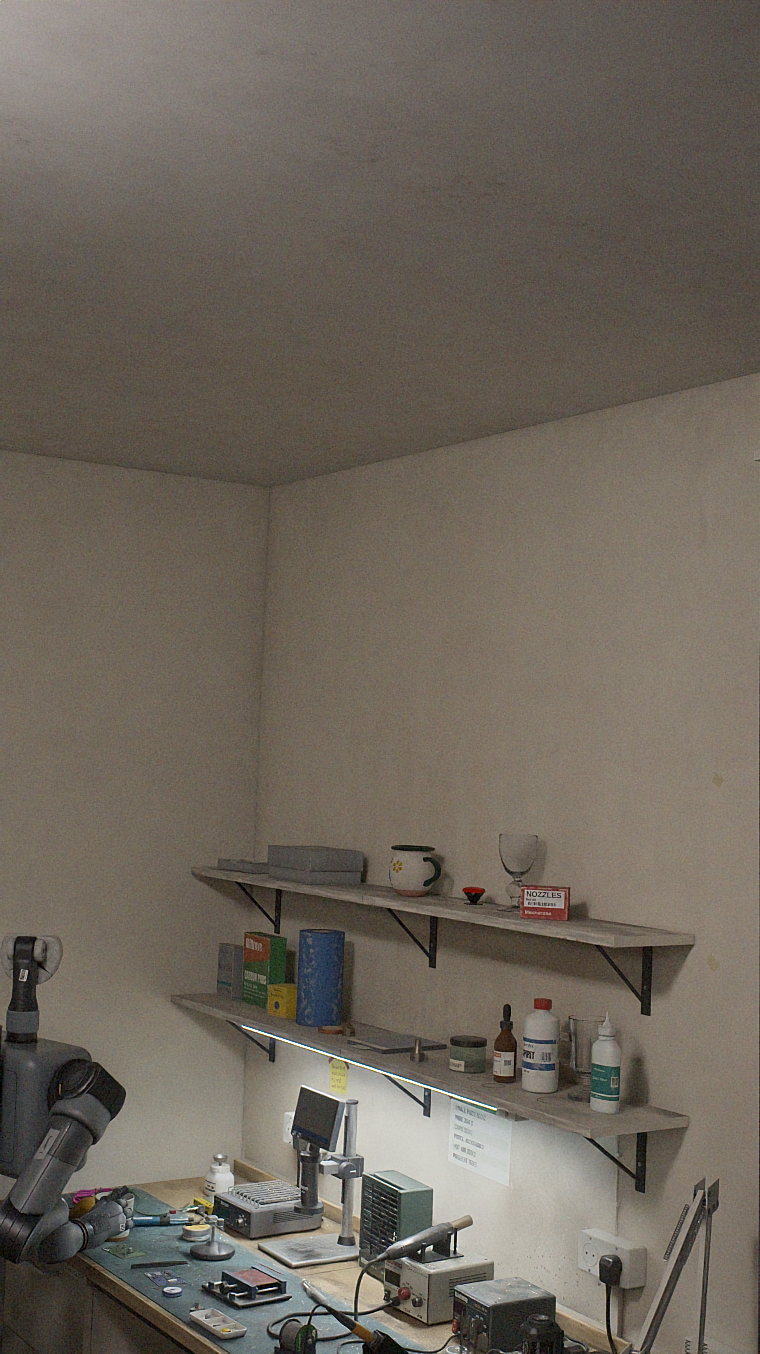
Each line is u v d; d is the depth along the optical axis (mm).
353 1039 3533
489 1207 3396
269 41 1634
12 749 3958
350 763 3943
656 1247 2984
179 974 4186
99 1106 3120
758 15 1536
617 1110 2924
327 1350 2988
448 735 3615
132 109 1821
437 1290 3144
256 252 2322
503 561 3487
